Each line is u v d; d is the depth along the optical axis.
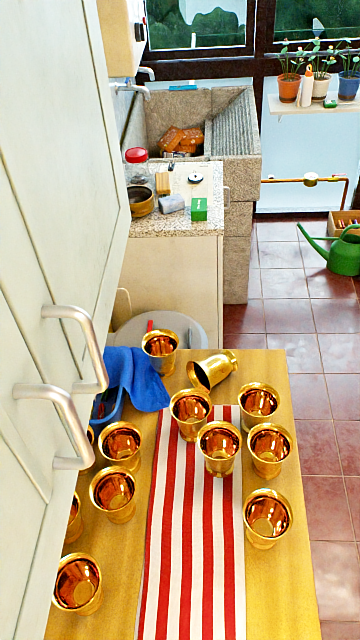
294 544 0.909
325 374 2.270
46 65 0.373
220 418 1.103
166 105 2.596
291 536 0.919
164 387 1.174
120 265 0.646
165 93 2.550
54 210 0.389
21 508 0.322
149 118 2.652
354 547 1.738
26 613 0.323
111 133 0.596
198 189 1.801
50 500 0.369
